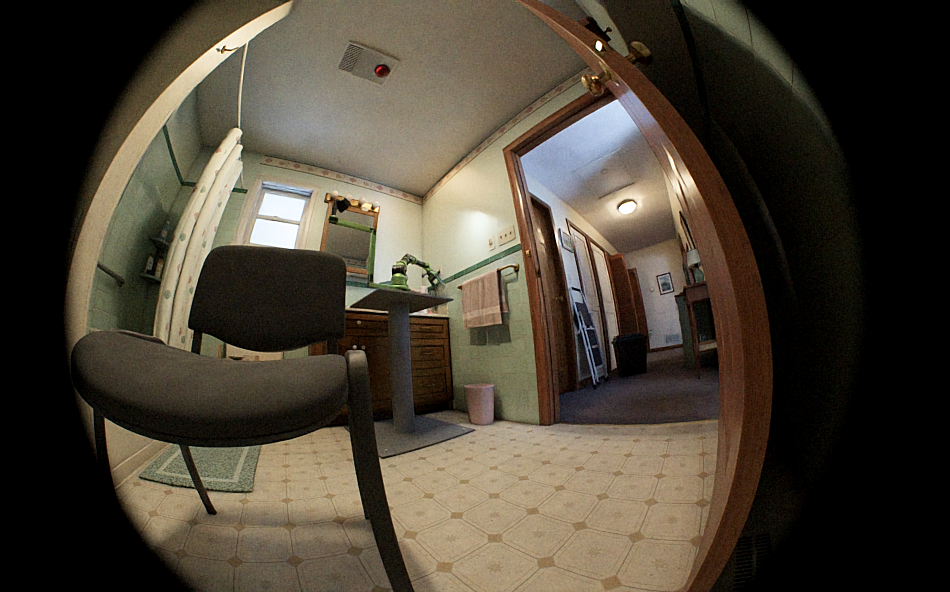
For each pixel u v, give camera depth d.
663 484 0.410
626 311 3.695
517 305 1.560
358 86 1.272
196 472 0.227
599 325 2.948
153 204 0.633
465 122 1.803
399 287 1.483
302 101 1.232
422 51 1.082
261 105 1.085
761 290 0.109
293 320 0.528
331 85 1.188
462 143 2.060
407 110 1.606
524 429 1.263
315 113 1.396
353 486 0.630
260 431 0.131
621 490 0.471
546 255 2.444
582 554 0.276
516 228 1.632
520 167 1.714
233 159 0.967
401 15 0.770
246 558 0.146
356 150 1.948
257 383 0.166
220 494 0.307
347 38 0.843
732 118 0.255
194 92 0.539
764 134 0.158
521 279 1.554
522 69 1.259
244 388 0.152
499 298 1.624
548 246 2.510
